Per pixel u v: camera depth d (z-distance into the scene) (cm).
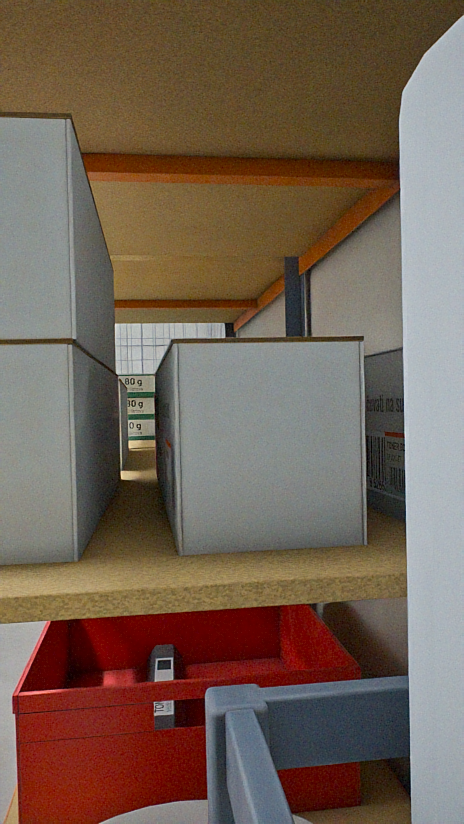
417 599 10.4
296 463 34.8
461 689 9.0
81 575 30.4
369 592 29.4
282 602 28.9
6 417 32.7
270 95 60.0
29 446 32.8
